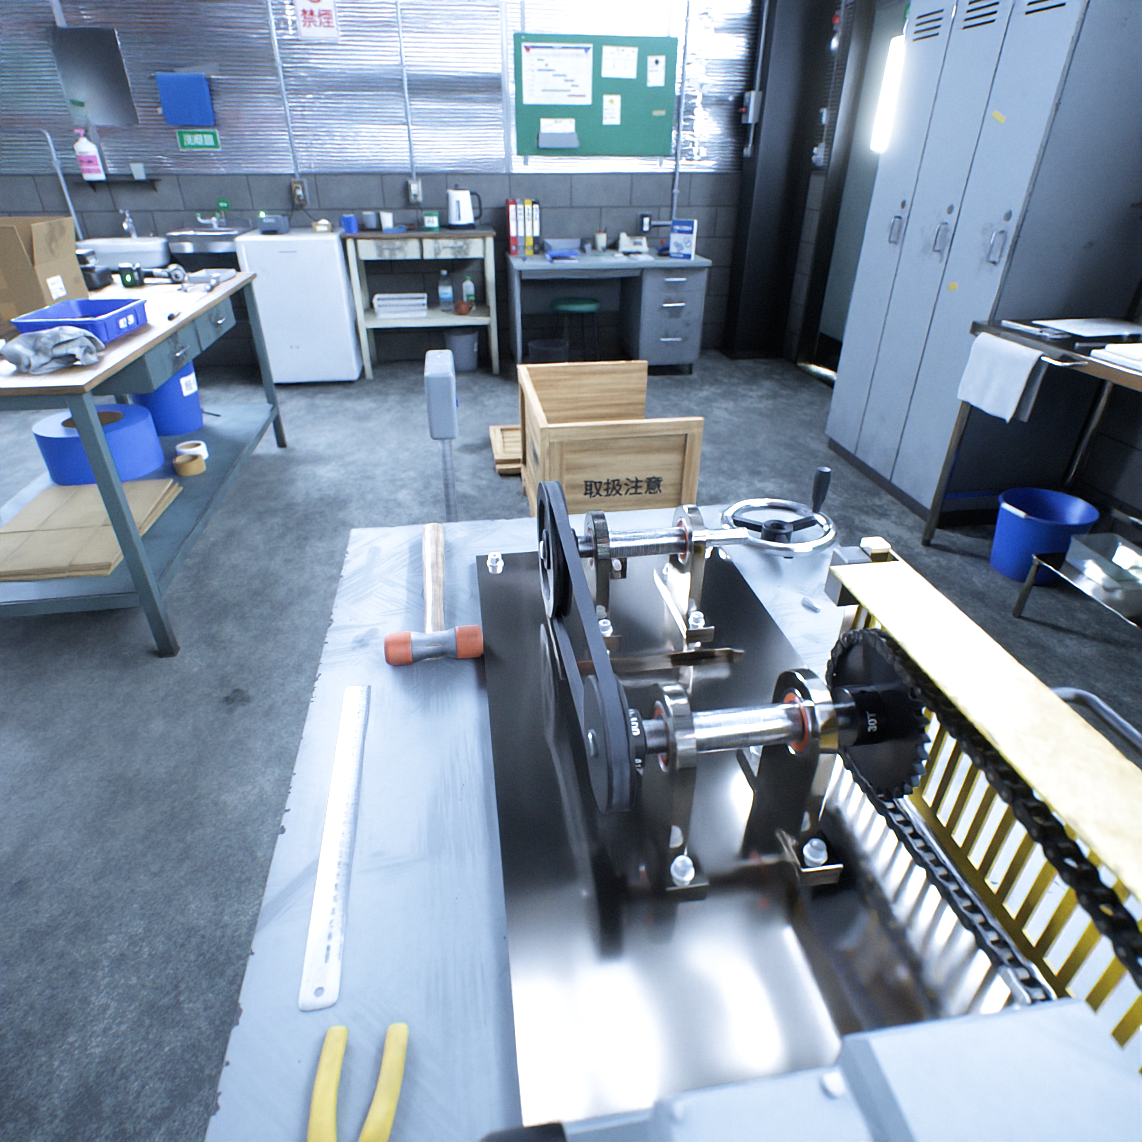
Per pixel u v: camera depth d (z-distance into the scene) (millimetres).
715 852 572
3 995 1275
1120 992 489
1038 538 2391
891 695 538
